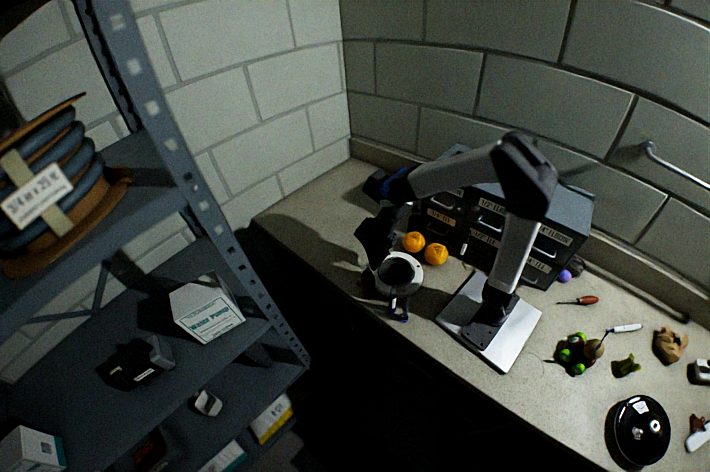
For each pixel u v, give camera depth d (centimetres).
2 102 27.5
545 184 33.2
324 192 105.6
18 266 22.4
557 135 61.2
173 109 60.1
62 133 23.9
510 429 92.3
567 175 65.1
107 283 64.5
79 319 59.8
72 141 24.5
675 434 32.6
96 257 26.2
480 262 75.4
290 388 114.5
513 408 47.1
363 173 113.8
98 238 25.7
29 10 23.1
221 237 40.2
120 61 19.5
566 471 87.9
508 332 58.1
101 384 47.5
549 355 53.8
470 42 62.0
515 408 47.0
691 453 27.7
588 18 39.4
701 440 27.4
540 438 74.6
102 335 57.2
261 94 77.5
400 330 62.6
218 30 57.8
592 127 53.4
